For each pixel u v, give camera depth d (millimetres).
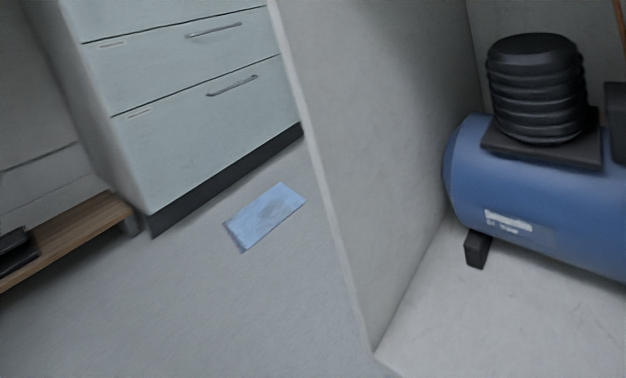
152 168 798
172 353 550
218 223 847
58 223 859
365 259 393
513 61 380
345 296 580
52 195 1011
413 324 415
